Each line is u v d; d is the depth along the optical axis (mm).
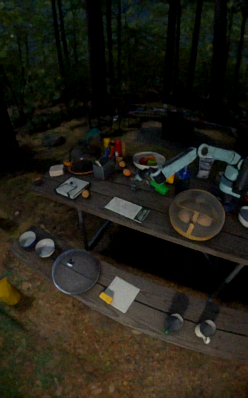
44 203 2103
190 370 741
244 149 3080
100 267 961
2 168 2950
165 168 606
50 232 1729
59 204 2074
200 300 767
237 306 1034
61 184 1093
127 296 822
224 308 709
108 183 1075
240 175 647
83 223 1309
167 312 742
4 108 2405
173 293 817
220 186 753
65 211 1974
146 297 812
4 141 2671
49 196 1029
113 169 1187
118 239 1646
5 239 1647
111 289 855
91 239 1651
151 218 831
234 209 853
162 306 767
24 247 1021
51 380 703
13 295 1074
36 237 1137
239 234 717
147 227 788
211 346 573
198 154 599
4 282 1025
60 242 1104
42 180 1149
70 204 963
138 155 1266
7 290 1028
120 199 942
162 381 710
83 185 1025
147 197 956
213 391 598
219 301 1096
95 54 4219
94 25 3458
